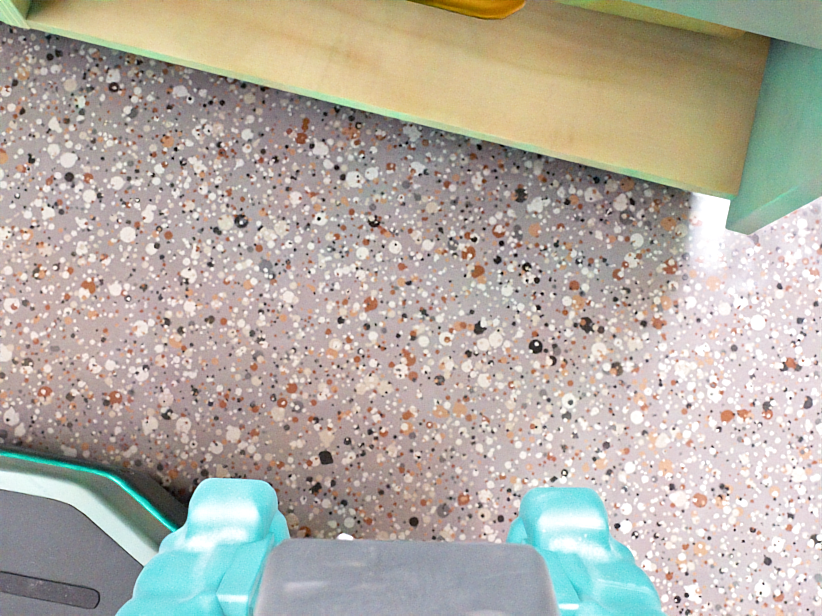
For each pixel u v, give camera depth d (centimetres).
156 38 89.6
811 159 75.8
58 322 98.3
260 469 98.0
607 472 99.1
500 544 16.2
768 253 101.2
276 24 90.1
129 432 97.8
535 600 14.6
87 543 71.2
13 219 98.9
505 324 99.8
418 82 90.2
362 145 100.6
